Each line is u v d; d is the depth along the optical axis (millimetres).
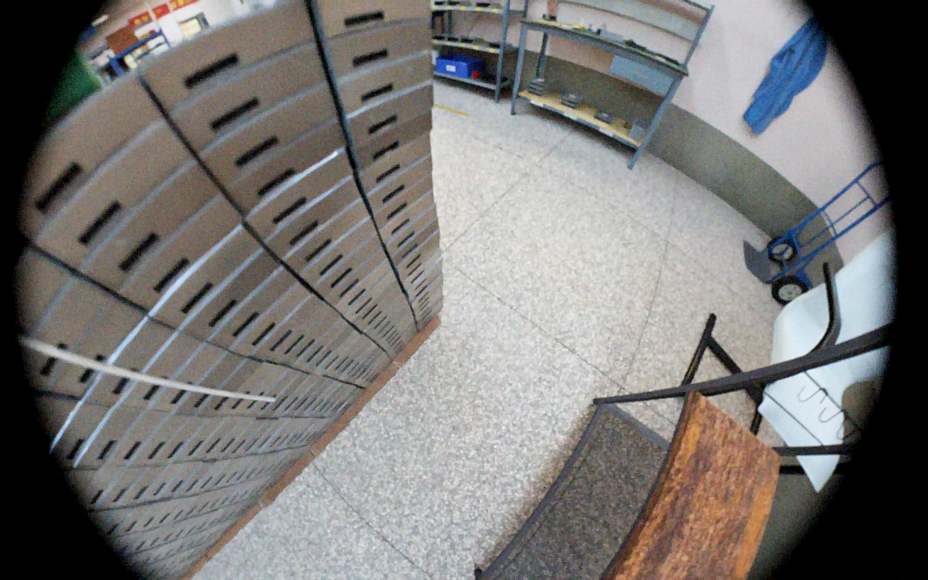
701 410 354
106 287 111
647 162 1655
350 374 638
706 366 829
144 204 117
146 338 155
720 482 268
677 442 335
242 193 197
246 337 278
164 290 161
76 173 65
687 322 950
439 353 919
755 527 191
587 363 884
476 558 535
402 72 248
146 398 168
